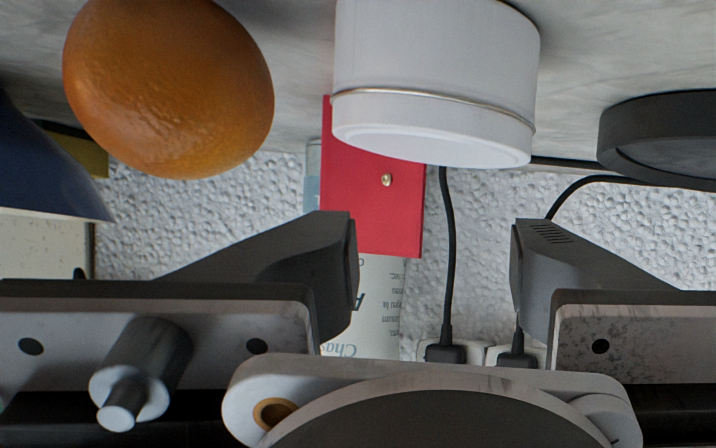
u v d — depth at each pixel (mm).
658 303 118
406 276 679
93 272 735
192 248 714
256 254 141
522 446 79
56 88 486
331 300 155
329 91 416
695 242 630
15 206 447
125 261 729
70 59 248
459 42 246
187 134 261
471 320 675
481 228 661
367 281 585
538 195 647
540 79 348
